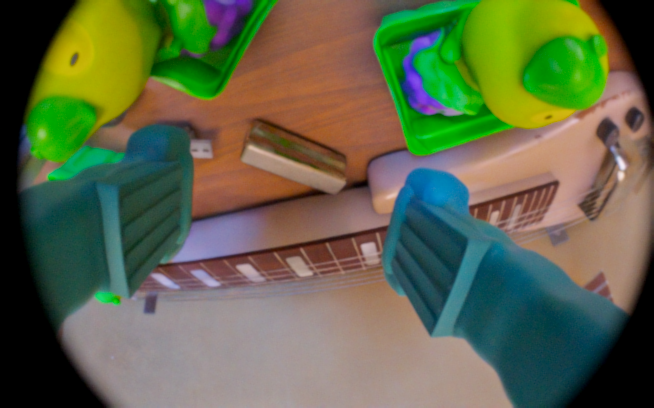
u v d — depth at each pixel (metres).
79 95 0.052
